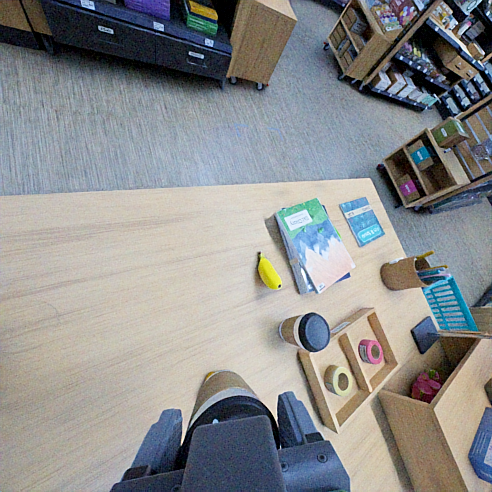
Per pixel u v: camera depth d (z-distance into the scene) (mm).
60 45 1186
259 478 66
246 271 461
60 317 305
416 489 470
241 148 1557
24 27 1029
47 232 329
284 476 87
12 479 244
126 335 332
